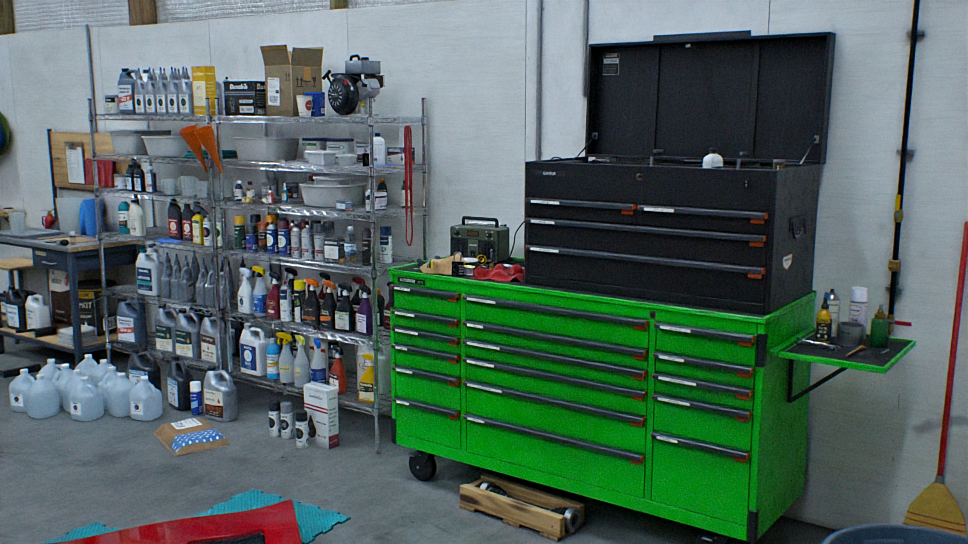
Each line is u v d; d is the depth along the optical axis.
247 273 5.525
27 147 7.512
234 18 5.885
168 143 5.824
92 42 6.798
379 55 5.232
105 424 5.492
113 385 5.613
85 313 6.720
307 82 5.211
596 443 3.923
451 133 5.014
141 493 4.511
